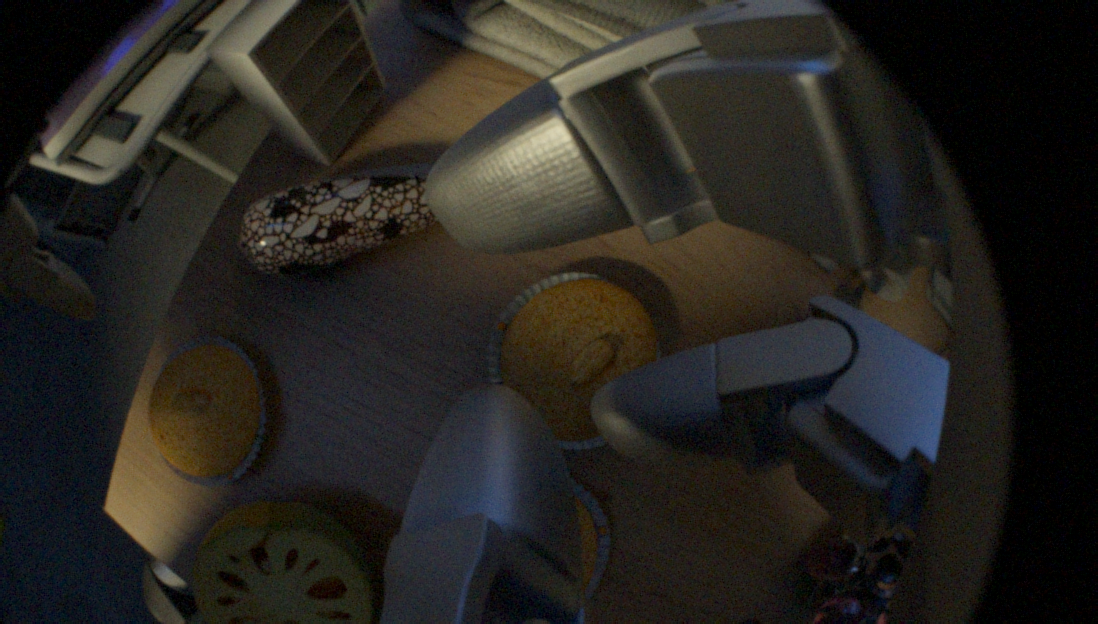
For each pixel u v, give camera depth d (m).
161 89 0.188
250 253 0.175
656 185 0.056
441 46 0.207
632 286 0.210
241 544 0.159
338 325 0.214
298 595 0.172
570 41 0.178
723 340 0.084
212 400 0.198
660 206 0.057
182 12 0.166
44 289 0.120
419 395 0.214
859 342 0.063
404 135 0.210
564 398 0.195
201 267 0.214
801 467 0.072
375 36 0.207
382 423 0.215
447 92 0.208
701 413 0.082
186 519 0.219
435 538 0.052
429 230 0.211
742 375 0.076
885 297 0.183
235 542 0.159
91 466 1.100
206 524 0.219
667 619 0.215
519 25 0.179
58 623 1.134
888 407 0.053
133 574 1.107
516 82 0.207
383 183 0.177
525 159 0.056
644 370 0.095
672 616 0.215
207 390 0.198
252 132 1.053
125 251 1.074
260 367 0.215
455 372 0.213
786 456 0.085
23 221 0.097
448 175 0.064
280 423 0.216
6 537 1.132
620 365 0.193
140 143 0.189
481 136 0.058
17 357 1.101
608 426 0.100
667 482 0.212
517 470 0.059
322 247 0.179
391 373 0.214
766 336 0.078
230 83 0.965
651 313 0.210
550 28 0.178
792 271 0.207
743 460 0.088
